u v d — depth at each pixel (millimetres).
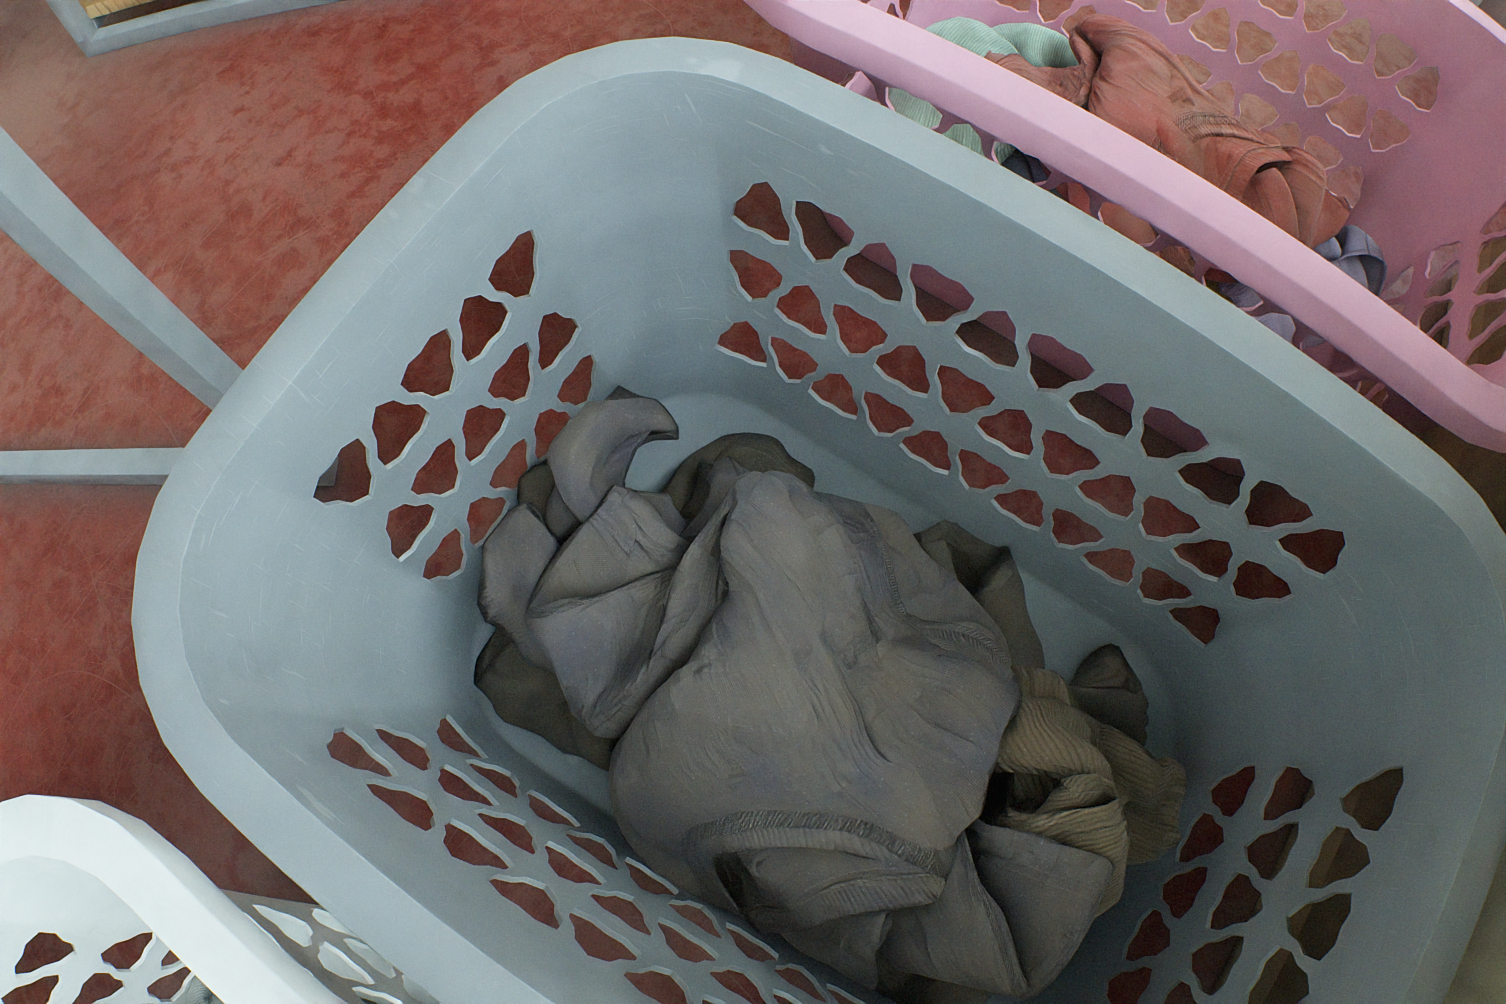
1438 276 513
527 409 506
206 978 261
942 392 625
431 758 425
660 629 413
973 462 608
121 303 349
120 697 558
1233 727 484
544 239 436
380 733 553
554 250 448
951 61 386
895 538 496
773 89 379
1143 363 373
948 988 452
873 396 625
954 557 577
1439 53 468
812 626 397
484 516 600
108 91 760
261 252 676
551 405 526
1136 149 370
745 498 411
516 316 450
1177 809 419
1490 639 303
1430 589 337
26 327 664
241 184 702
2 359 654
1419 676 344
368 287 349
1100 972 457
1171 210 365
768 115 387
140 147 727
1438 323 489
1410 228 566
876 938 394
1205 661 509
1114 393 605
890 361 633
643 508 446
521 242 670
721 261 498
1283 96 590
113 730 550
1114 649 541
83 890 326
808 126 379
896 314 452
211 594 327
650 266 503
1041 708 419
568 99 382
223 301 662
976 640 444
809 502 418
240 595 345
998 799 508
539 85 383
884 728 415
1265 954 343
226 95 742
